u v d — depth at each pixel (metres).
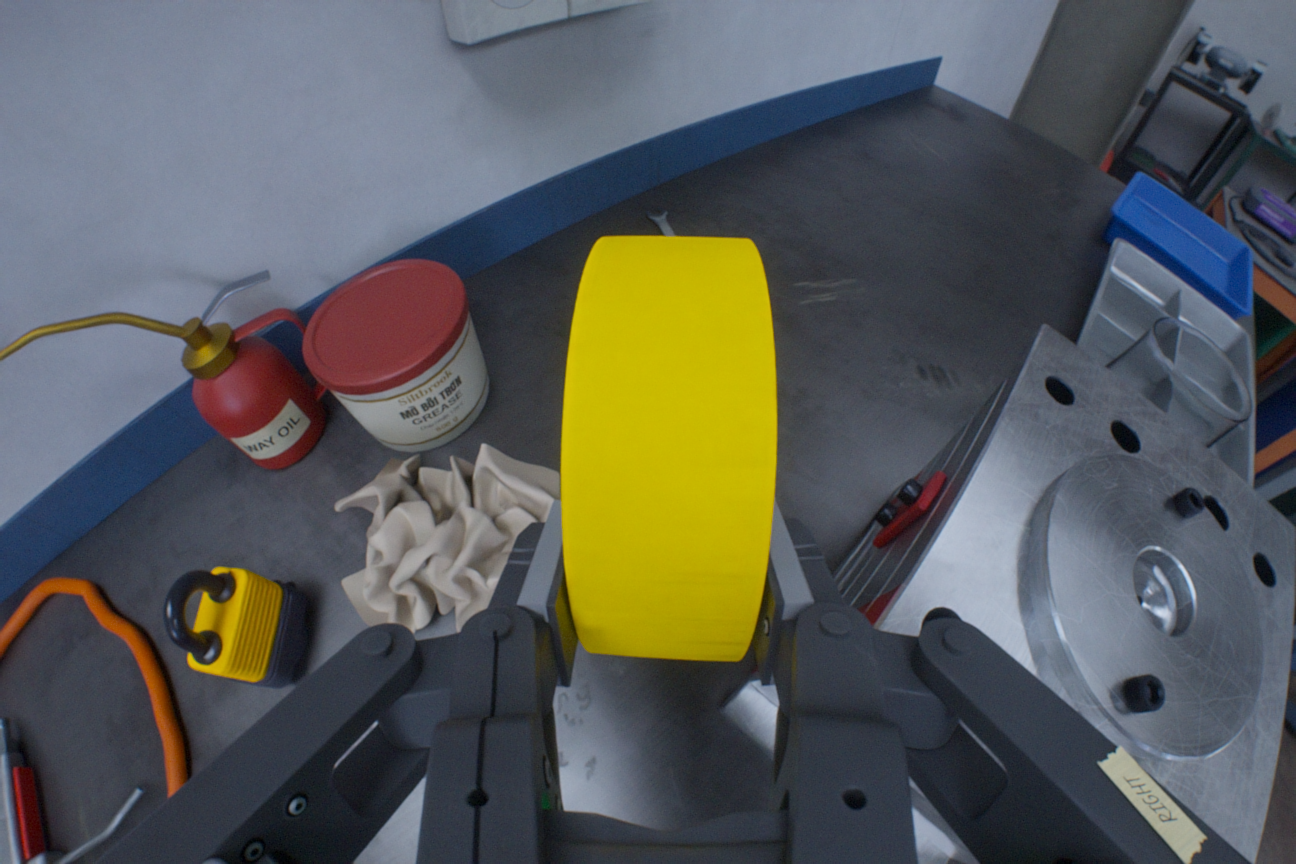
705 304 0.085
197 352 0.255
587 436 0.080
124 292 0.242
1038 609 0.108
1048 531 0.115
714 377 0.080
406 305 0.299
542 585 0.083
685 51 0.423
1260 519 0.115
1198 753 0.074
